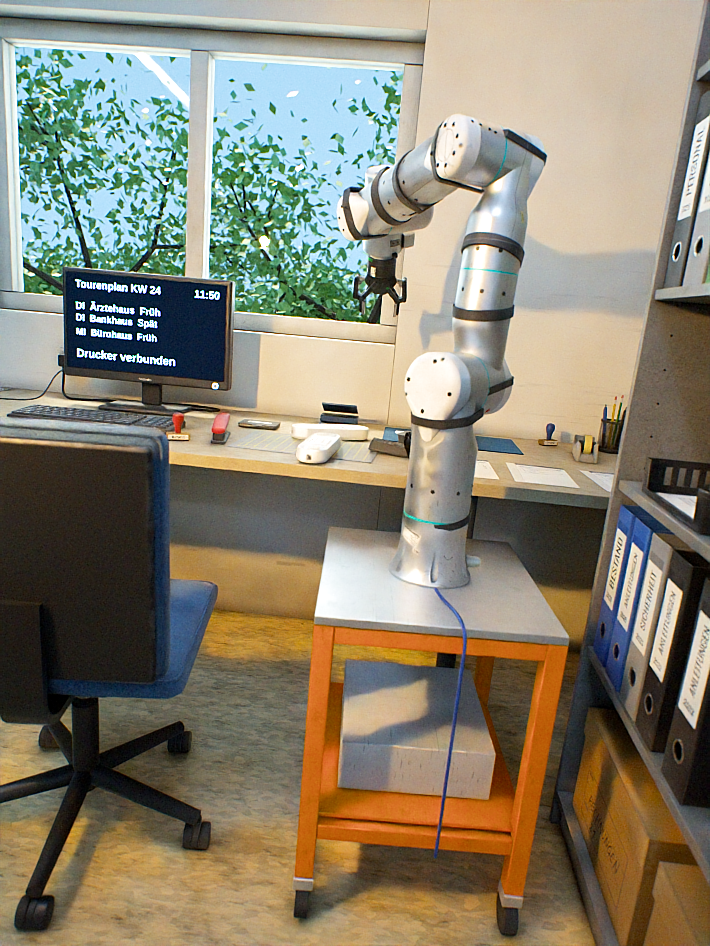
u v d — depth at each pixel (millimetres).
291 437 1767
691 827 868
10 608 958
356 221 1387
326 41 1964
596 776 1273
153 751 1582
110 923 1139
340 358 2100
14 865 1236
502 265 1111
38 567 952
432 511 1164
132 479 914
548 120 1887
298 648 2126
